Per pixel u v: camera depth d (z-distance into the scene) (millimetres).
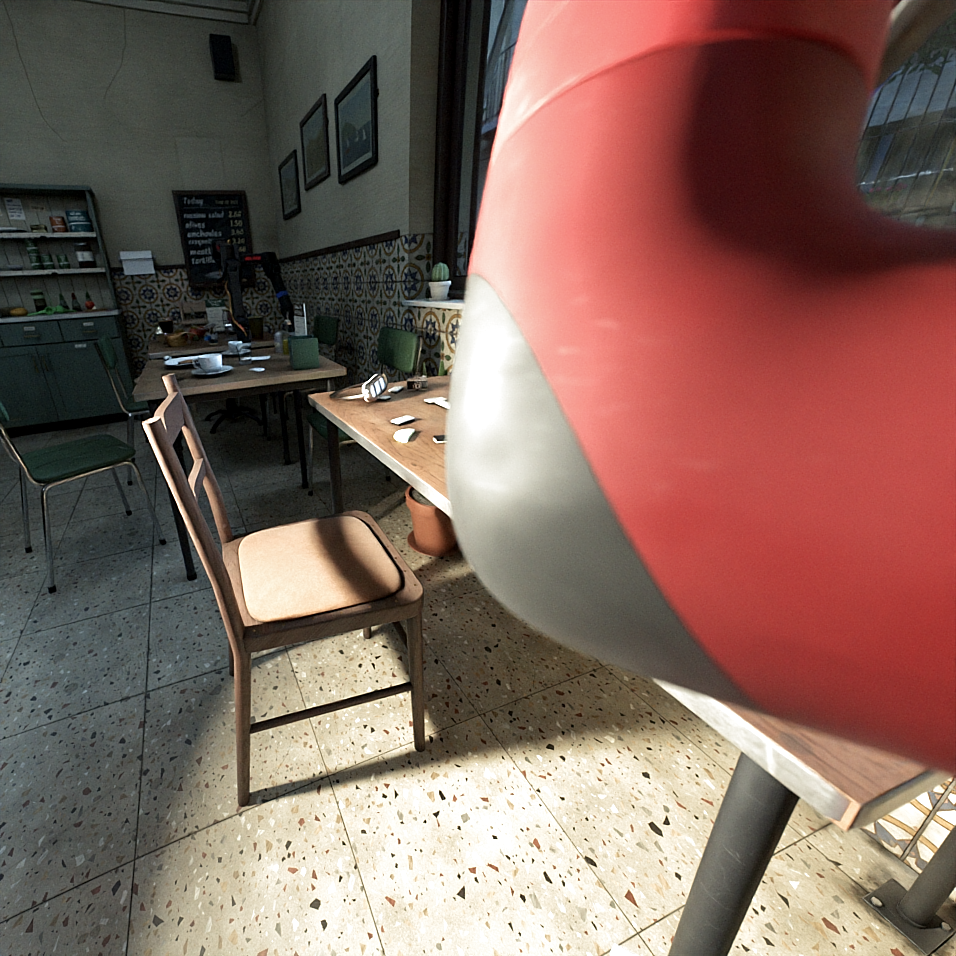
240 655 813
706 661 114
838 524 92
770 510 97
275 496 2316
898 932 764
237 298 2187
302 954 758
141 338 3998
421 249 2004
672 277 114
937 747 100
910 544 87
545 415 125
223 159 3730
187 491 672
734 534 100
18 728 1171
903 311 95
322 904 810
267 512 2161
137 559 1853
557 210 136
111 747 1102
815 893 809
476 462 147
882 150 5104
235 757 1056
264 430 3212
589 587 123
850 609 93
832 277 103
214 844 902
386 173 2046
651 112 125
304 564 974
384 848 876
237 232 3929
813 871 835
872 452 90
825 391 95
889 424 90
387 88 1915
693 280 112
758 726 306
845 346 96
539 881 824
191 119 3572
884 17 128
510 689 1178
